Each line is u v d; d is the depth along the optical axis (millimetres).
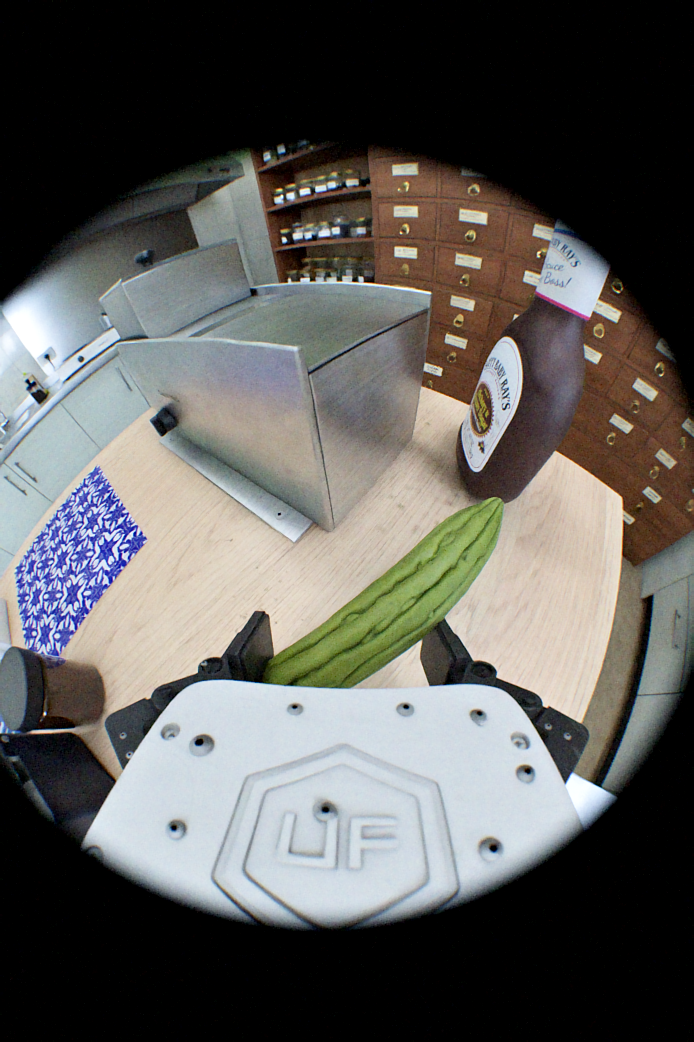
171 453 324
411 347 161
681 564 547
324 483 173
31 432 748
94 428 1038
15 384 783
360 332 120
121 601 223
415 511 232
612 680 662
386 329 129
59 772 94
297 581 214
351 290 169
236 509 258
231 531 246
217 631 201
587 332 477
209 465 292
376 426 188
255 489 263
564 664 146
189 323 198
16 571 271
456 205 401
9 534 823
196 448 313
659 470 533
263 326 146
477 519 113
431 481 246
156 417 276
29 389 696
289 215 904
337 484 189
